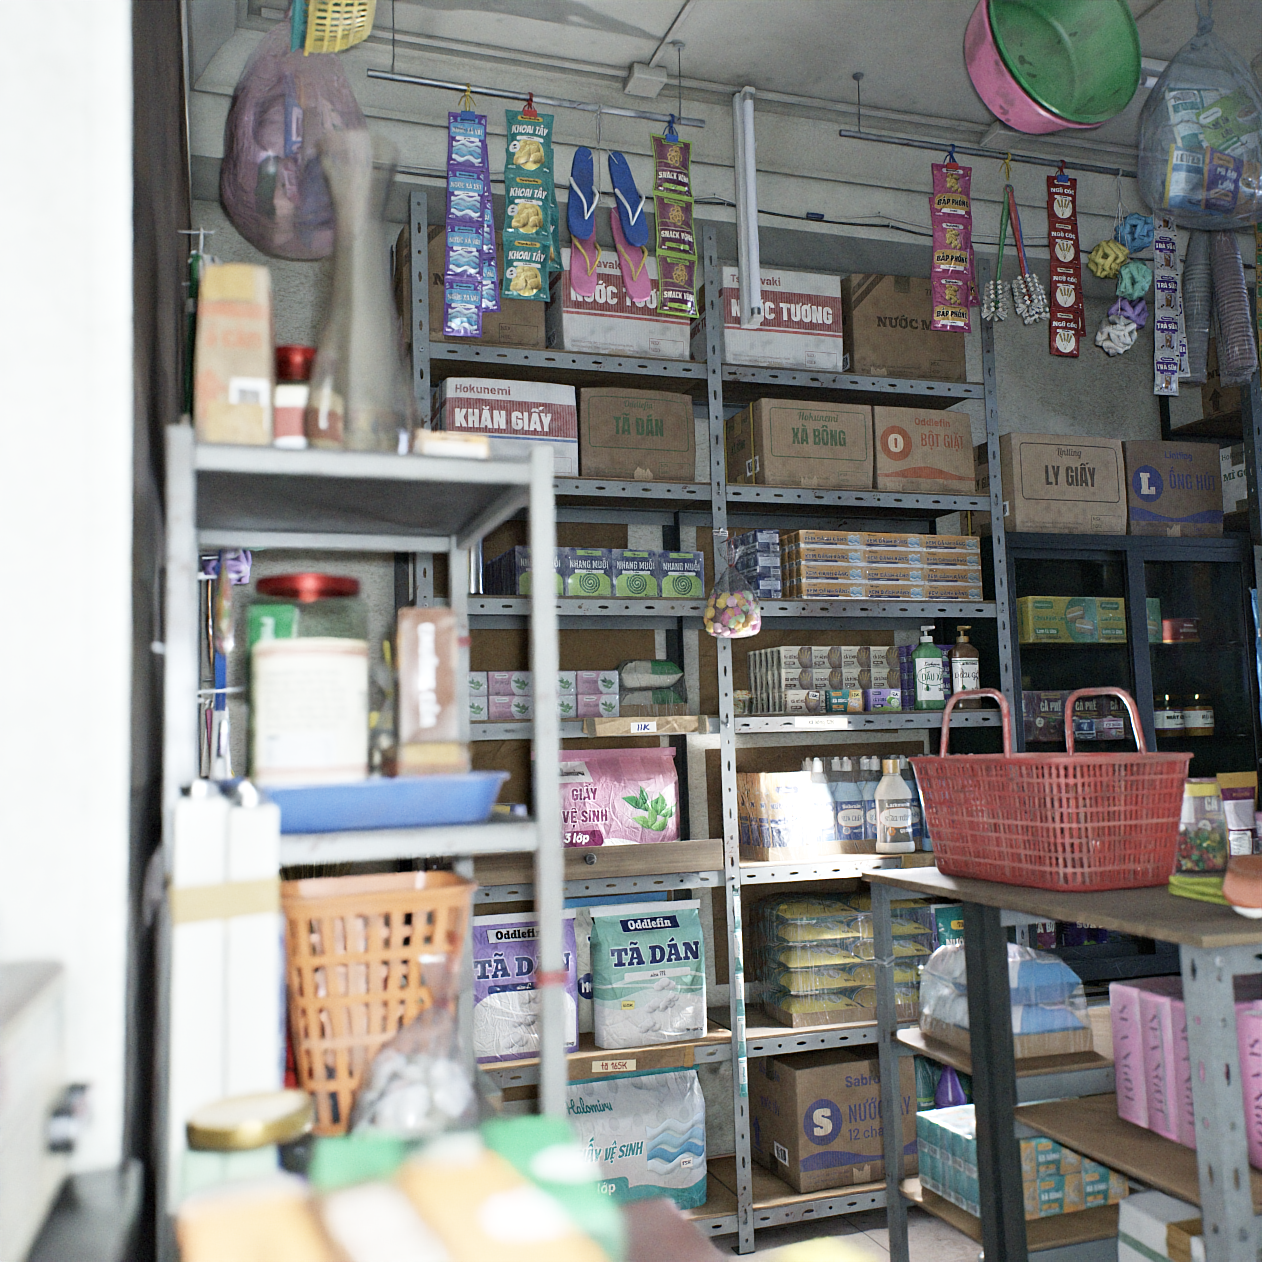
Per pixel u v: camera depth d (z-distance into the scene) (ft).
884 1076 7.257
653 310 10.405
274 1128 2.427
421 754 3.631
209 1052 2.878
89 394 2.546
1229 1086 4.909
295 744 3.517
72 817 2.457
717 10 9.492
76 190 2.575
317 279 10.619
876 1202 10.160
